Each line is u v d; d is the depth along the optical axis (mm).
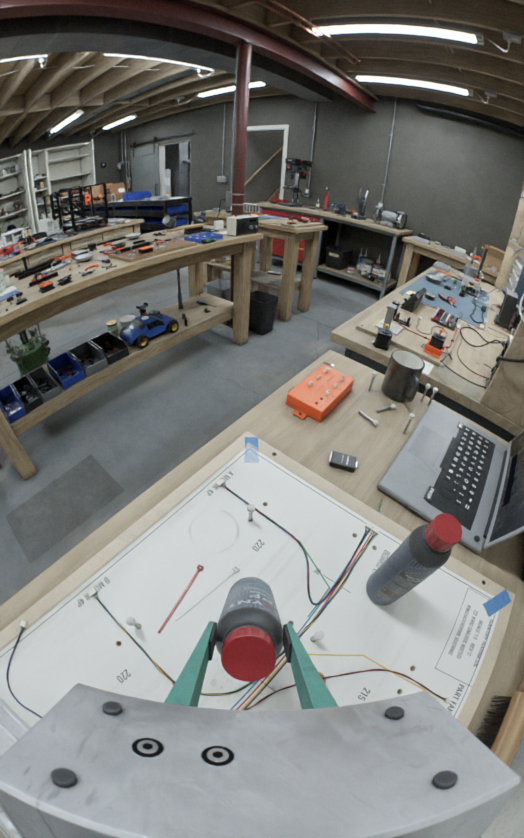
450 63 977
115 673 273
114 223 3259
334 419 636
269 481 497
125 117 3673
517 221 1408
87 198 2807
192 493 473
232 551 408
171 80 2179
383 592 328
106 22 653
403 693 263
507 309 1103
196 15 761
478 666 271
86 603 332
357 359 933
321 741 55
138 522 429
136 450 1657
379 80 1729
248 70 1258
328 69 1670
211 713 68
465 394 736
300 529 437
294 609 352
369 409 665
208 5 699
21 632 279
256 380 2159
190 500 464
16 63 957
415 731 52
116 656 289
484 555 412
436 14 472
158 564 386
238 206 2011
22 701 214
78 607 326
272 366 2293
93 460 1584
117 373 1771
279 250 3941
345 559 404
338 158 3159
